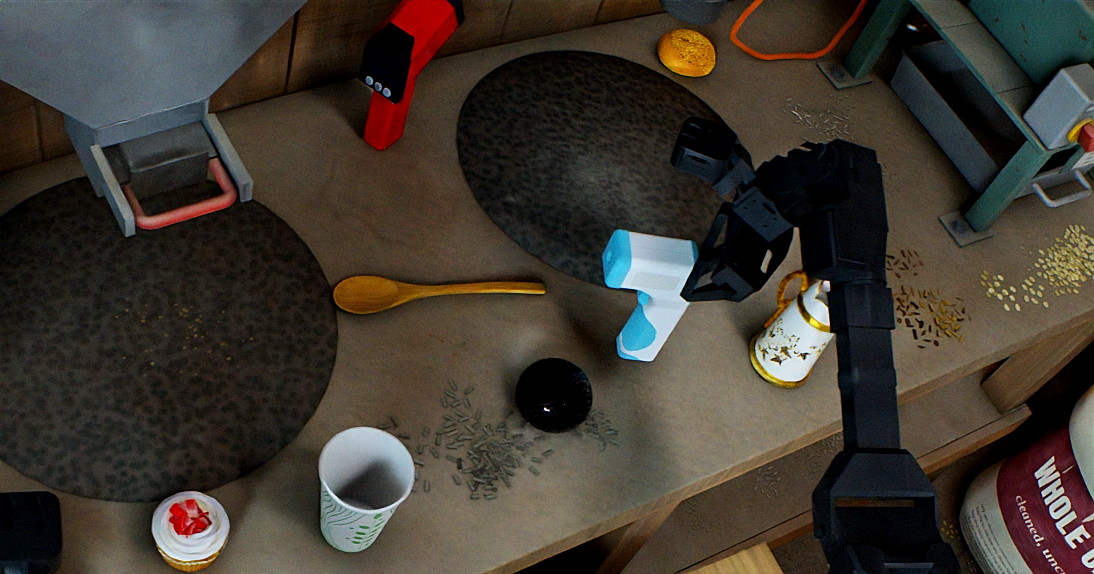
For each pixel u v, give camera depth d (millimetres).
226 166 848
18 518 716
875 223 880
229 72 819
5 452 1047
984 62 1268
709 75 1400
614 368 1189
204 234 1176
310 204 1216
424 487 1100
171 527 997
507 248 1231
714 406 1190
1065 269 1375
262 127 1251
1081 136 1193
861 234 872
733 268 953
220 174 842
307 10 1176
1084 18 1165
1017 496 2026
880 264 879
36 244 1142
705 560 1716
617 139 1319
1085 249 1399
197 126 857
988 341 1296
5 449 1048
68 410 1073
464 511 1097
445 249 1218
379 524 1004
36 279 1126
